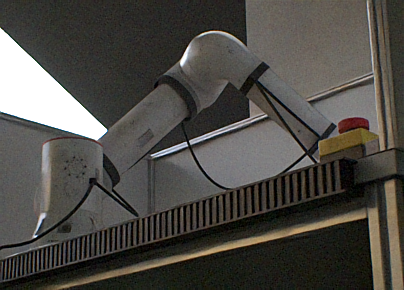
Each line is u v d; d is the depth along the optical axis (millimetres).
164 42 7446
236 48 1704
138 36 7497
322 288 1637
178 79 1789
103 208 3115
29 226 2865
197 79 1770
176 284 1576
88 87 8285
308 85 2968
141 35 7475
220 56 1703
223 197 1093
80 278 1354
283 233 1057
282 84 1707
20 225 2841
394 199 946
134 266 1260
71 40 7836
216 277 1514
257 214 1040
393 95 963
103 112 8514
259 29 3206
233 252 1133
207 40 1725
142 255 1259
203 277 1513
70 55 8005
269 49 3146
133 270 1260
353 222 986
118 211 3163
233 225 1089
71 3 7458
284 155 2825
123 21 7415
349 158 969
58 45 7952
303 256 1353
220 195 1096
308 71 2981
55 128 3015
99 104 8435
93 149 1554
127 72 7920
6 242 2787
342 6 2926
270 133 2893
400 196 952
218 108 7883
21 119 2923
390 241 939
